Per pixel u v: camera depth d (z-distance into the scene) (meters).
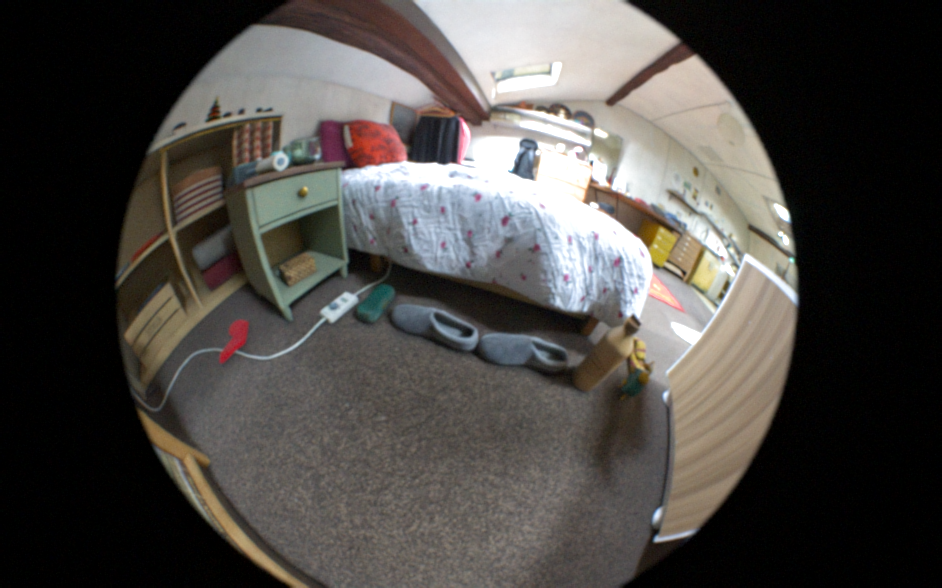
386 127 1.178
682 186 1.532
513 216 0.473
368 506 0.185
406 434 0.334
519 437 0.350
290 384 0.348
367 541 0.114
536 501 0.218
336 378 0.404
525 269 0.493
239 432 0.179
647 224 1.902
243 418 0.214
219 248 0.422
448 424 0.367
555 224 0.441
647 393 0.419
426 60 0.710
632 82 0.619
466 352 0.537
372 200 0.571
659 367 0.512
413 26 0.300
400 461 0.282
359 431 0.315
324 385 0.379
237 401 0.236
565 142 2.188
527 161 2.347
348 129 0.902
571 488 0.229
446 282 0.815
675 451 0.168
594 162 2.099
